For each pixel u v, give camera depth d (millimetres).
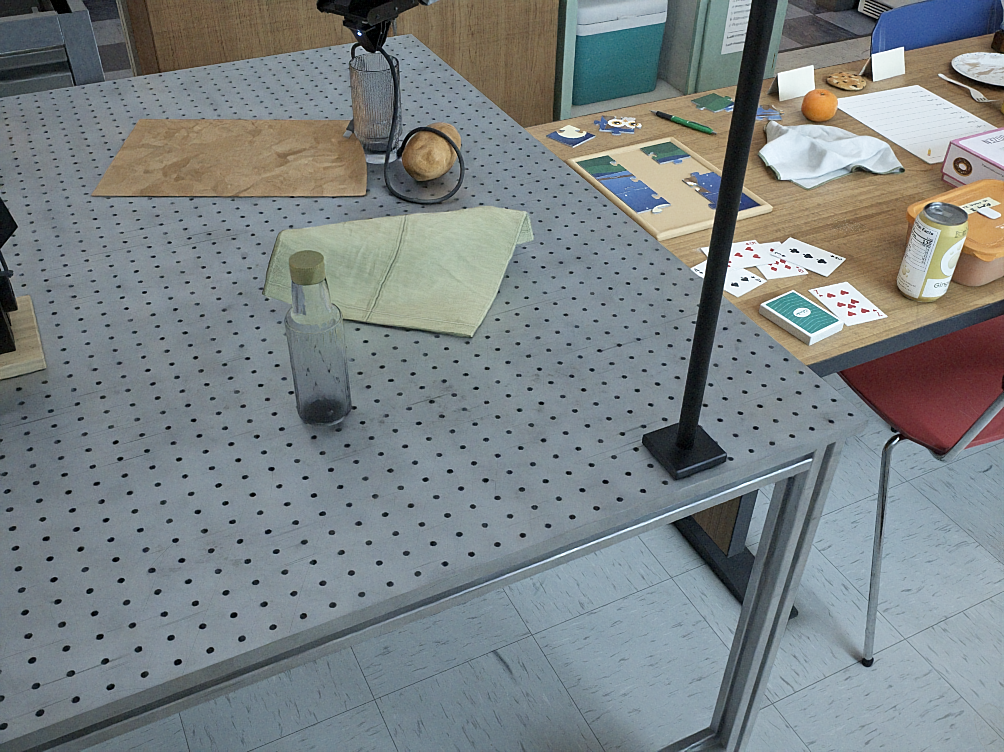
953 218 1257
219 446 956
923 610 1836
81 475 923
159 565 839
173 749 1596
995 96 1871
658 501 914
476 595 888
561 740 1618
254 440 964
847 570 1909
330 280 1119
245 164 1421
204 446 956
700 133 1724
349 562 845
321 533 870
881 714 1664
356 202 1345
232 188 1364
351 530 873
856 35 4242
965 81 1927
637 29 3270
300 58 1747
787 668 1733
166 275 1192
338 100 1606
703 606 1836
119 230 1274
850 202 1535
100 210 1314
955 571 1911
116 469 930
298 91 1633
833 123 1765
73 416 988
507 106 3098
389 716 1648
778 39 3459
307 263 880
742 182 768
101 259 1218
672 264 1228
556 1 2964
